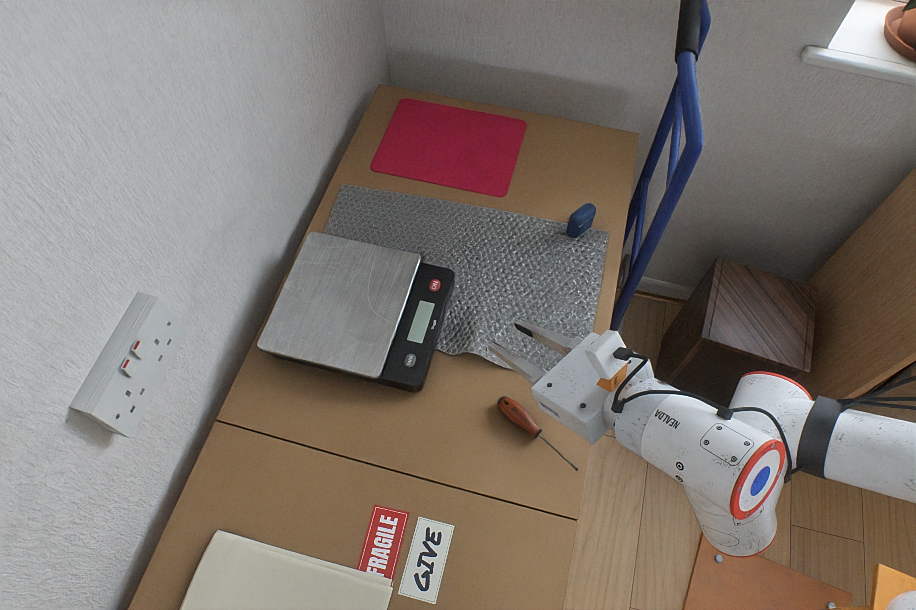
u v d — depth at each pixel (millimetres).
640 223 1248
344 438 847
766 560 1430
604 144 1129
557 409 648
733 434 513
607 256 1001
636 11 1077
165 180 674
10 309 504
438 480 817
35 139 489
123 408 649
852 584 1410
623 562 1443
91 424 642
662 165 1380
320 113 1044
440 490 811
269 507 799
